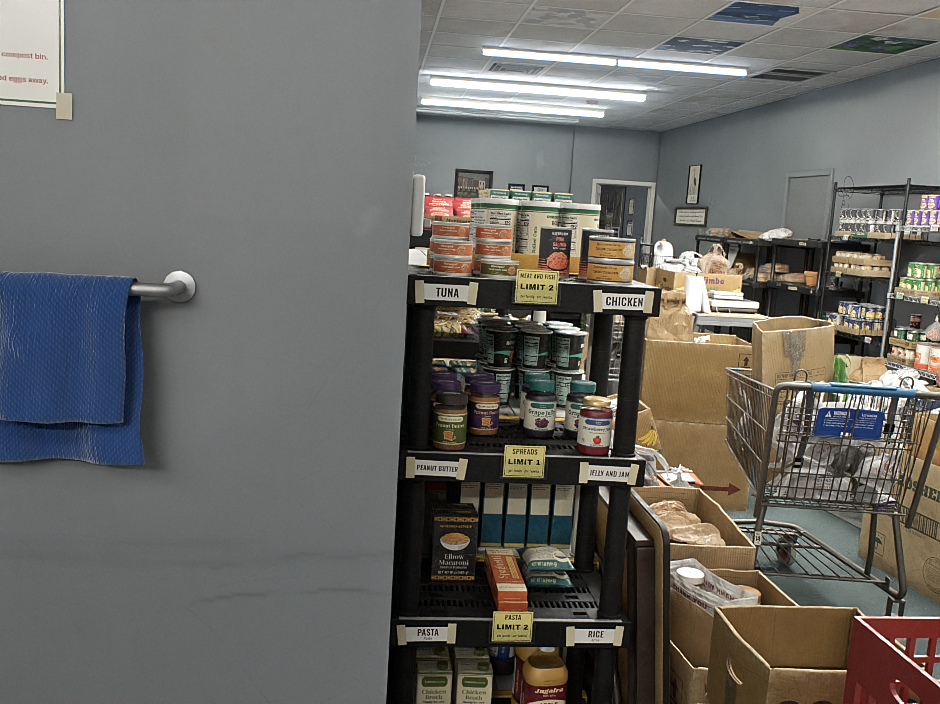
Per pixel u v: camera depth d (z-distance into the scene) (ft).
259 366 4.971
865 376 20.991
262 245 4.873
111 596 5.084
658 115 39.965
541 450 6.622
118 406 4.627
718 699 6.454
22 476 4.934
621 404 6.739
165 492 5.025
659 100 35.201
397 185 4.896
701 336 16.491
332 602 5.218
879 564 13.210
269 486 5.078
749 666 5.978
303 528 5.135
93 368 4.569
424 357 6.511
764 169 34.014
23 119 4.658
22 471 4.930
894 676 4.565
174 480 5.020
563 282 6.498
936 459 12.323
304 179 4.843
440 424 6.636
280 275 4.907
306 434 5.054
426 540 8.383
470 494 8.226
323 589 5.201
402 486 7.597
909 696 5.855
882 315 24.365
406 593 6.768
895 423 10.395
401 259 4.958
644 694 7.206
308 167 4.835
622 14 21.066
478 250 6.853
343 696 5.313
